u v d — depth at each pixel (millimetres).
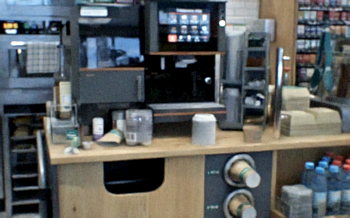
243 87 2183
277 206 2164
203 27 2051
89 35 2027
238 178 1901
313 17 4476
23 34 3436
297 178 2272
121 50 2072
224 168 1945
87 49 2030
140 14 2084
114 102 2106
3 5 3357
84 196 1805
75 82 2246
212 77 2217
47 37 3526
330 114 2182
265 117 2388
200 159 1923
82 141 1998
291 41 4284
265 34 2329
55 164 1739
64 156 1751
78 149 1859
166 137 2092
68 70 4066
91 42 2032
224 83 2309
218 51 2094
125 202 1857
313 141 2044
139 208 1878
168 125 2369
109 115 2106
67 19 3513
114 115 2007
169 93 2167
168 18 2001
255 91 2381
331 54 2308
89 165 1793
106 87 2065
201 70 2196
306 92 2294
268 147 1983
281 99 2048
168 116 2023
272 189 2043
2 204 3761
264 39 2168
